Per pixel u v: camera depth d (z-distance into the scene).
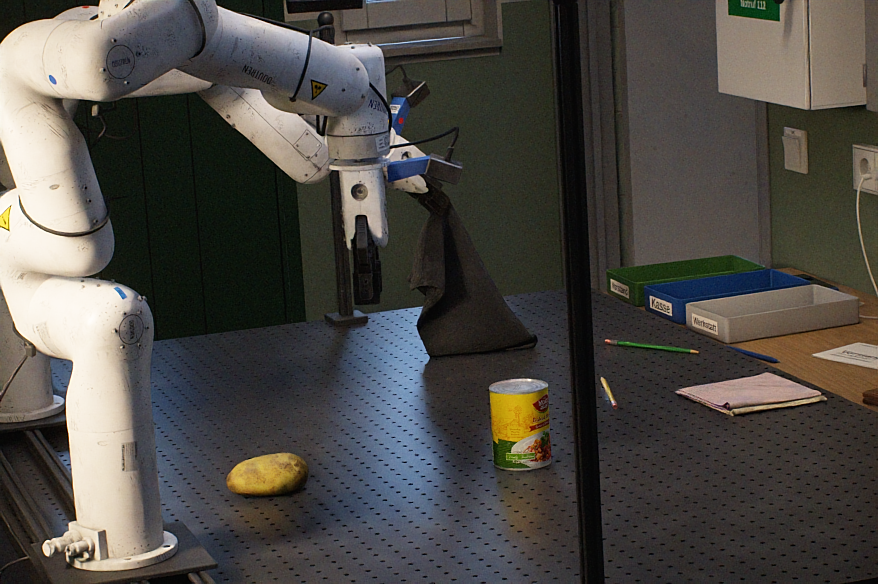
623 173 5.522
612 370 3.409
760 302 3.947
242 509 2.819
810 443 2.960
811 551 2.534
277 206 5.250
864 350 3.662
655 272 4.249
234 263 5.228
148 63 2.411
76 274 2.476
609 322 3.731
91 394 2.501
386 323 3.823
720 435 3.023
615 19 5.445
